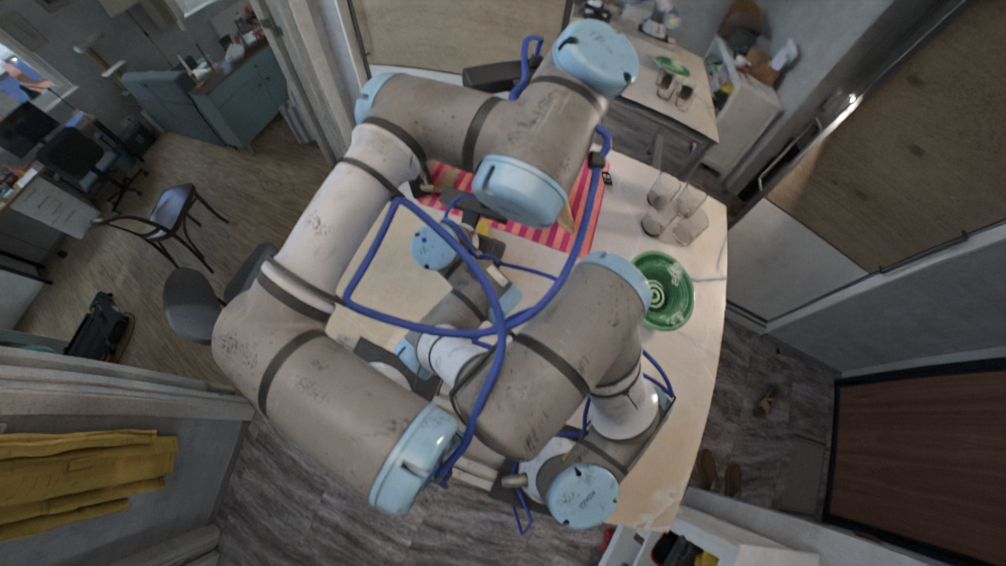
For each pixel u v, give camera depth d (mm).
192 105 1516
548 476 362
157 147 2232
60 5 1019
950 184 384
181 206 1283
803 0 330
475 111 187
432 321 396
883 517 721
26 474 274
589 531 1148
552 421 198
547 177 181
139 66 1868
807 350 1393
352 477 129
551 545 1123
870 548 321
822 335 1198
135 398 604
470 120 188
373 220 209
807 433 1256
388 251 703
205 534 897
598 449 345
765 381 1422
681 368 611
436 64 1019
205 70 1934
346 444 131
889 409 923
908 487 680
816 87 452
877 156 481
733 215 994
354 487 131
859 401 1133
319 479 1203
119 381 585
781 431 1287
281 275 165
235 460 1171
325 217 181
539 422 193
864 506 831
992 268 395
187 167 2042
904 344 851
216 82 1360
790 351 1489
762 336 1527
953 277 499
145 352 1347
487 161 192
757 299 1374
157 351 1362
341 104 1225
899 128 395
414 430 143
